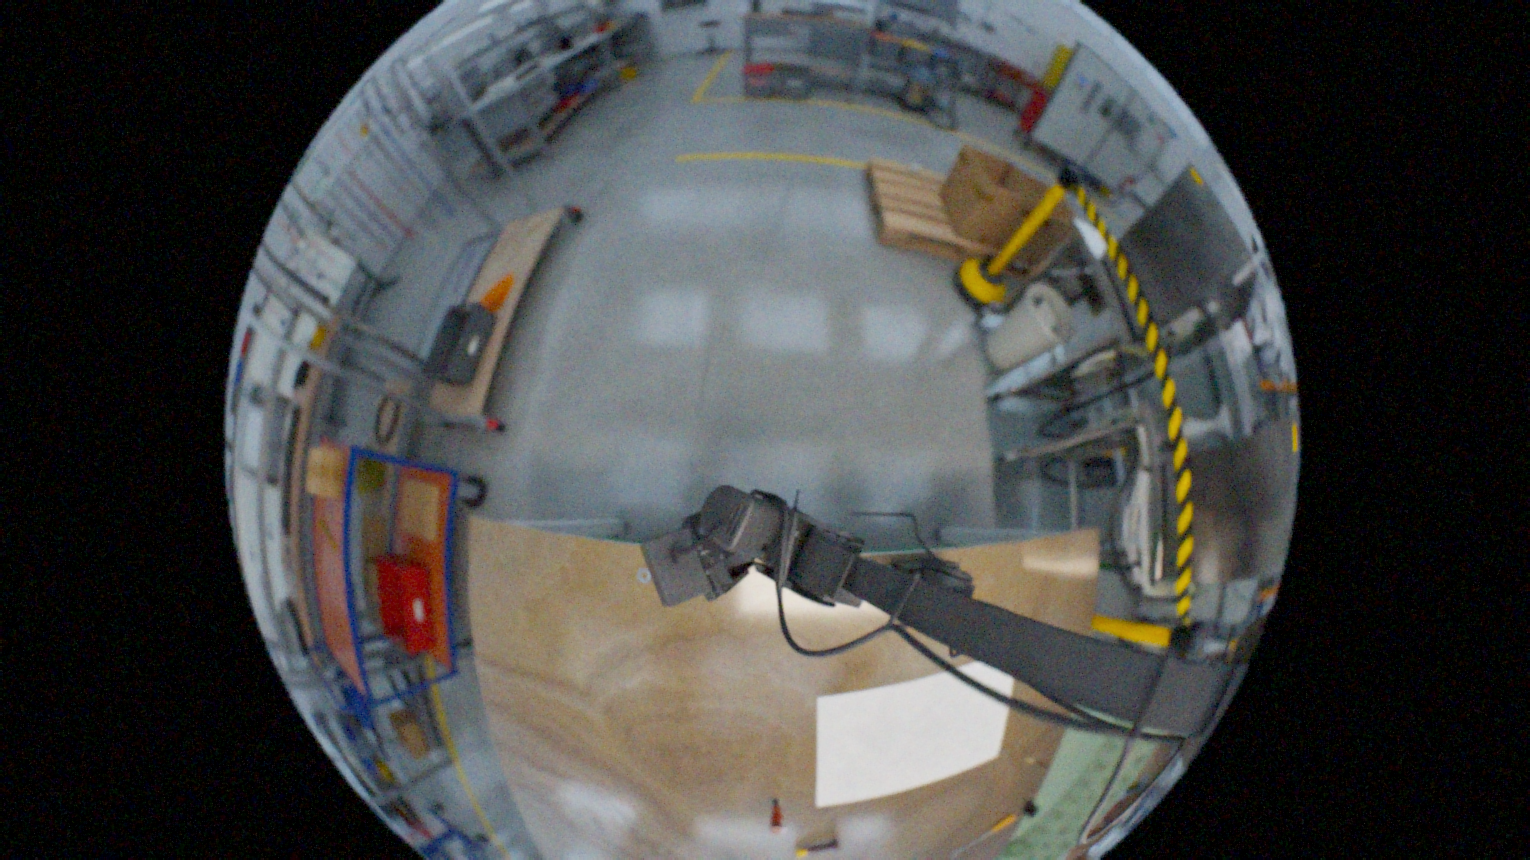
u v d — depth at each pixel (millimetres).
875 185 1530
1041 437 1294
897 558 484
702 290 1467
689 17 2066
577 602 465
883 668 439
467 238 1700
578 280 1506
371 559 878
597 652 444
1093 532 478
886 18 1770
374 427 1088
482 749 866
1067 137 1639
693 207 1622
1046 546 478
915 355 1387
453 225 1784
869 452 1284
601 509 1231
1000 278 1320
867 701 425
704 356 1383
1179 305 355
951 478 1256
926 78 1651
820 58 2576
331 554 405
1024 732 375
